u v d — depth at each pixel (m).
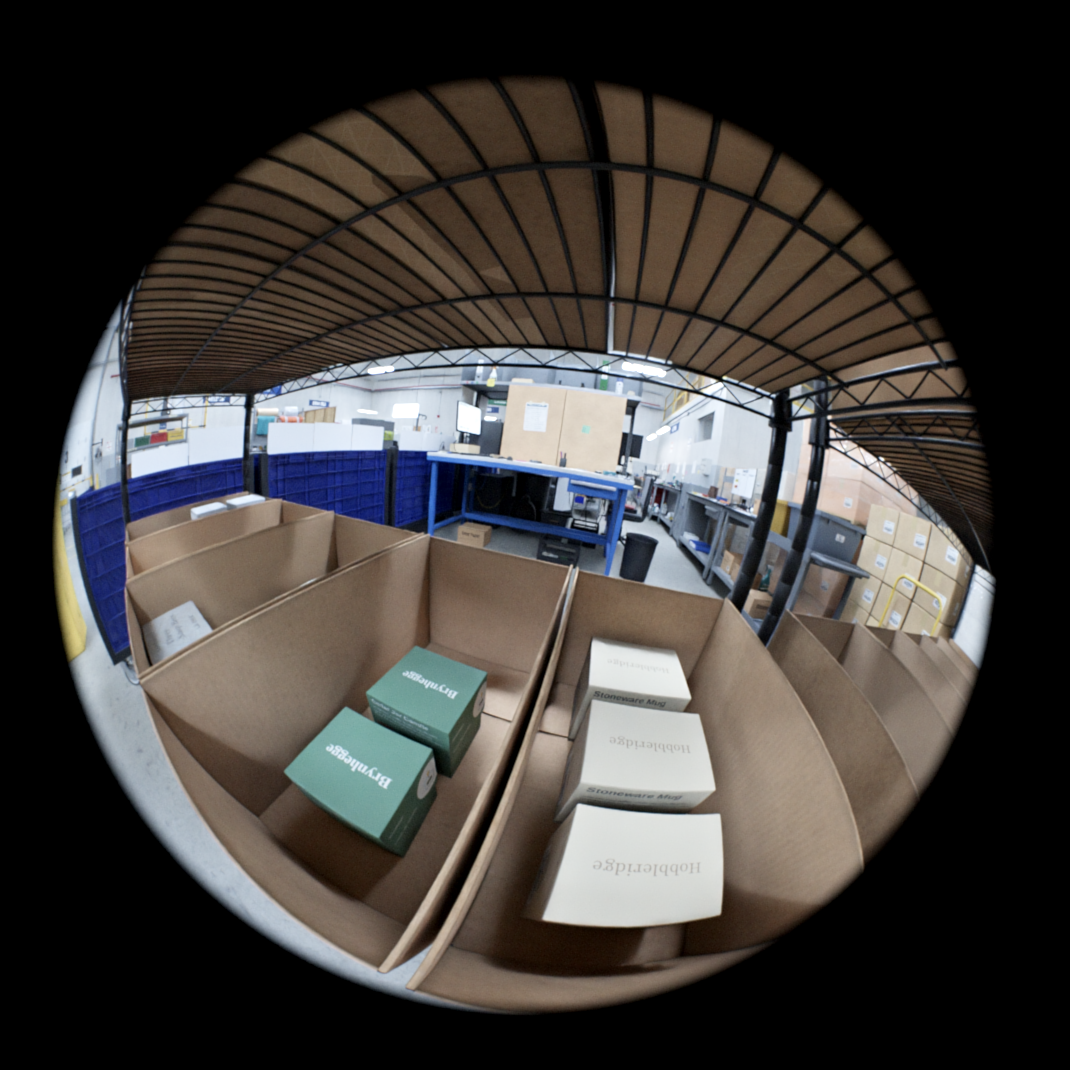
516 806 0.231
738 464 4.085
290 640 0.201
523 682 0.432
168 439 1.354
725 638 0.307
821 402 0.218
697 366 0.265
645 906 0.063
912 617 0.483
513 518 3.674
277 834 0.101
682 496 4.594
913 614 0.479
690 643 0.367
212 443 0.787
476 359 2.999
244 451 0.536
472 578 0.434
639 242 0.098
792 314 0.095
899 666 0.129
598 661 0.334
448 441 3.174
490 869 0.150
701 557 3.144
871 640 0.216
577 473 2.336
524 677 0.444
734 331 0.150
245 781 0.113
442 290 0.187
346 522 0.476
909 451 0.110
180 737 0.063
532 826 0.207
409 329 0.277
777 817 0.087
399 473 2.463
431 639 0.492
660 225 0.076
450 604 0.458
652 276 0.130
